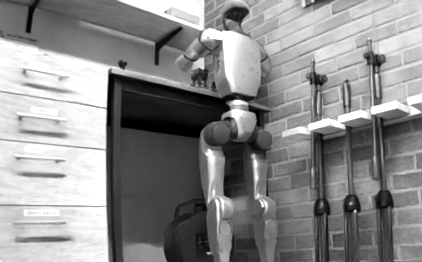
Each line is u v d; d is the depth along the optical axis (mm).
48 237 1185
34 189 1168
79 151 1306
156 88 1607
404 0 1670
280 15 2138
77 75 1323
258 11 2249
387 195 1546
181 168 2317
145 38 2181
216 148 1682
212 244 1571
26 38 1665
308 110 1980
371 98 1616
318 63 1956
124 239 1976
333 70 1894
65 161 1262
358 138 1790
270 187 2115
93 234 1310
